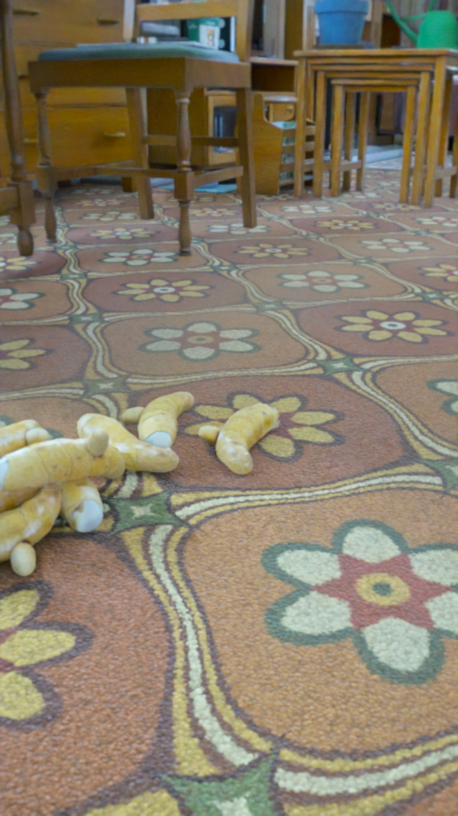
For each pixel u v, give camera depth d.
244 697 0.471
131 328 1.208
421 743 0.436
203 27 3.093
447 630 0.531
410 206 2.549
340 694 0.473
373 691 0.476
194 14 1.919
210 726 0.449
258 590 0.574
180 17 1.938
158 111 3.298
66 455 0.631
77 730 0.445
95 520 0.636
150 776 0.415
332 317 1.272
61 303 1.351
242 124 1.963
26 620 0.539
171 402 0.841
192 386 0.972
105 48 1.665
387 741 0.438
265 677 0.488
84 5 2.411
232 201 2.629
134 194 2.809
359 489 0.721
